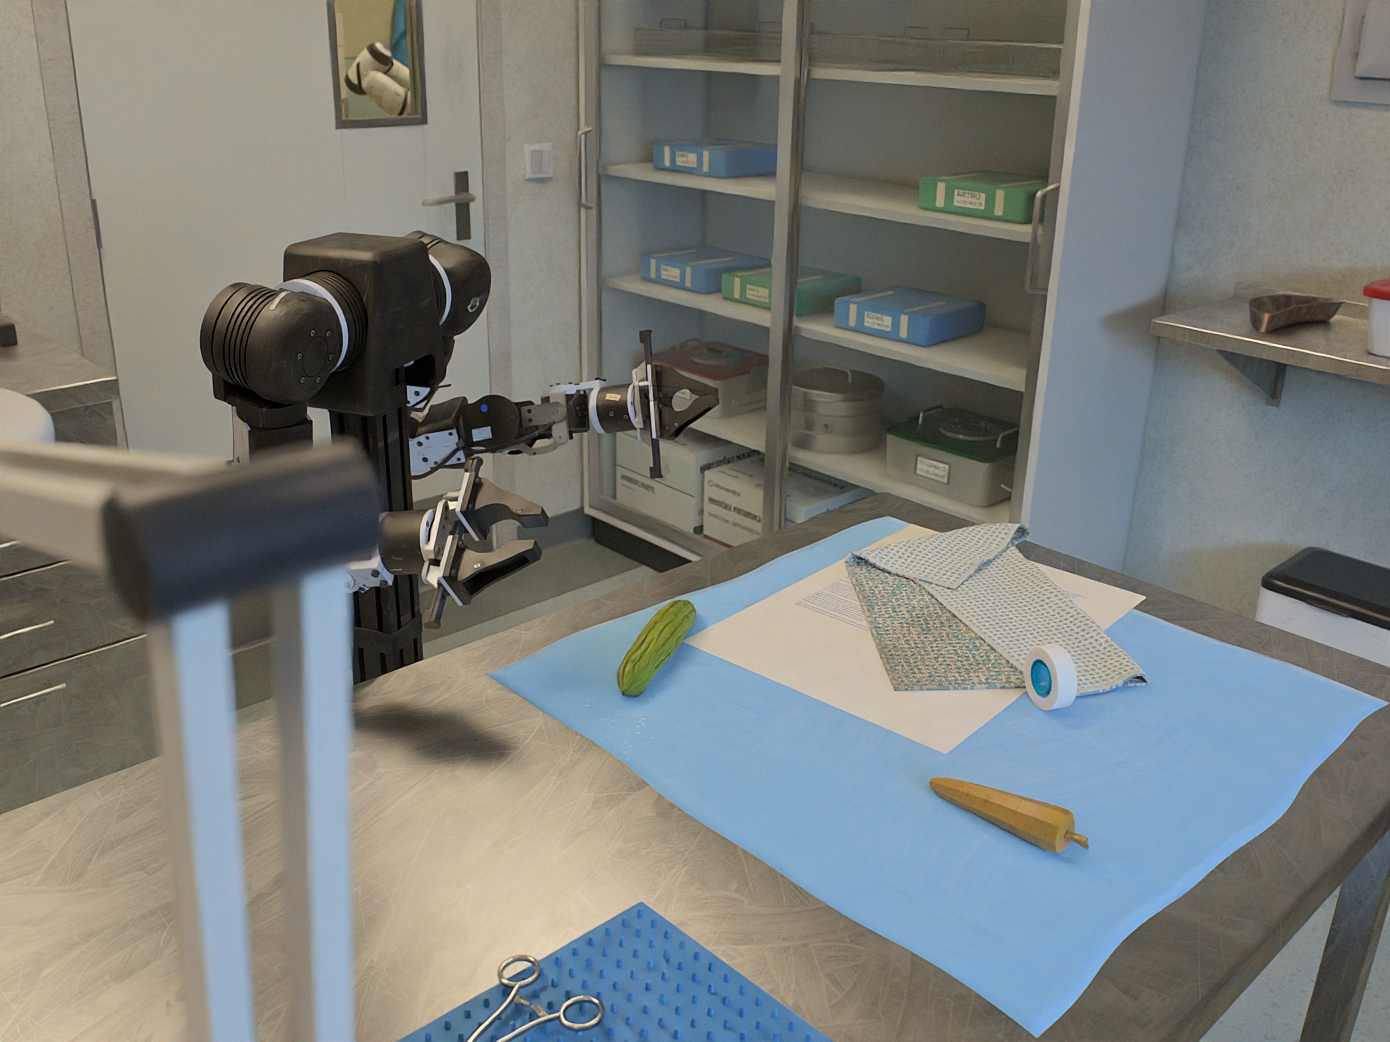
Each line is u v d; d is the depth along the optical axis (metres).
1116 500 2.847
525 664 1.192
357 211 2.989
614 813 0.975
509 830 0.952
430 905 0.870
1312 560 2.483
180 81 2.622
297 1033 0.273
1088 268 2.475
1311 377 2.554
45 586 2.128
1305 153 2.456
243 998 0.243
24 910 0.853
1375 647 2.294
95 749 2.273
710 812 0.979
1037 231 2.378
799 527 1.522
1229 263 2.621
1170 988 0.808
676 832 0.954
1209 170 2.604
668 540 3.480
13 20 2.372
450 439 1.538
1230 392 2.688
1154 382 2.811
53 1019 0.761
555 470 3.644
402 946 0.832
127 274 2.661
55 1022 0.759
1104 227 2.474
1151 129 2.496
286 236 2.884
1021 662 1.201
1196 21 2.502
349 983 0.263
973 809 0.974
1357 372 2.143
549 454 3.611
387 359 1.299
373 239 1.326
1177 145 2.588
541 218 3.360
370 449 1.365
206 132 2.690
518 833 0.949
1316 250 2.486
